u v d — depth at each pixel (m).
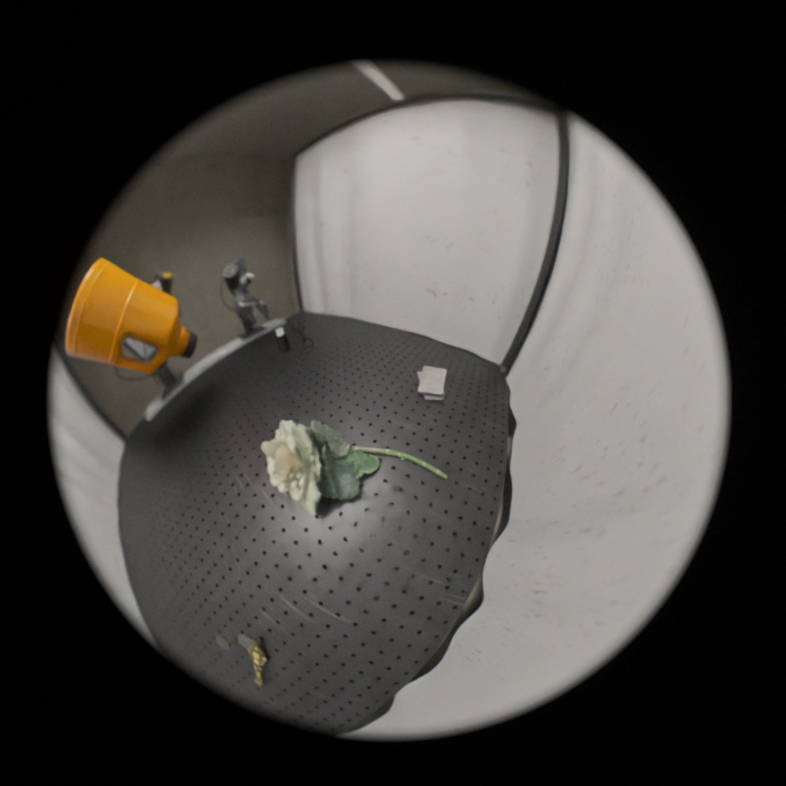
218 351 0.450
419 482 0.220
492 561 0.118
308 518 0.168
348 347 0.488
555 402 0.174
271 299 1.280
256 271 0.957
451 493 0.208
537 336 0.286
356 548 0.149
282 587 0.089
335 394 0.337
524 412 0.291
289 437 0.156
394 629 0.067
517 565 0.081
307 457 0.171
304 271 0.629
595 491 0.057
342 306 0.692
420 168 0.163
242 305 0.324
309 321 0.677
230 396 0.306
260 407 0.293
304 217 0.401
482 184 0.144
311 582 0.105
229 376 0.363
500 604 0.061
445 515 0.184
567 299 0.158
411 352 0.488
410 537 0.163
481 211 0.214
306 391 0.338
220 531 0.111
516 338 0.385
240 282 0.316
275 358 0.434
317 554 0.135
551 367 0.216
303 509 0.175
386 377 0.389
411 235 0.361
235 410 0.278
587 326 0.117
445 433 0.285
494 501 0.193
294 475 0.159
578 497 0.075
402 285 0.501
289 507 0.173
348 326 0.622
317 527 0.161
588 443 0.089
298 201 0.334
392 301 0.557
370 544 0.154
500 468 0.234
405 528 0.172
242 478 0.184
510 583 0.071
